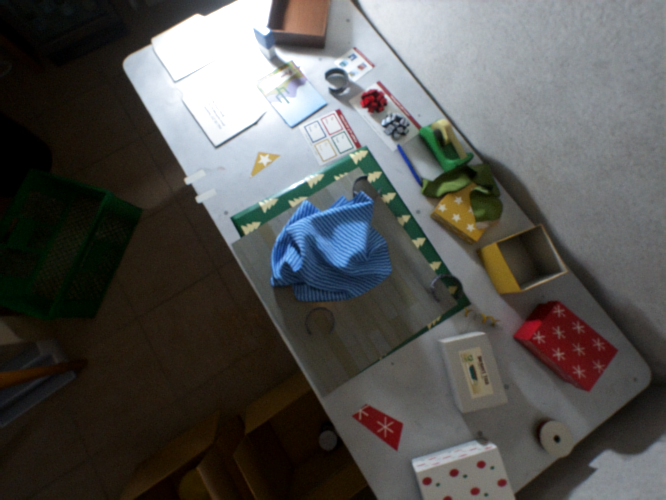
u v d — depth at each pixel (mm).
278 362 1352
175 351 1361
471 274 692
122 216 1370
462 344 616
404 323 666
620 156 494
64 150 1567
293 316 669
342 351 654
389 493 600
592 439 663
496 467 564
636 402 681
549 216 687
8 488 1247
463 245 706
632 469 559
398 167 747
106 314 1394
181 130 767
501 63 585
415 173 733
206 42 818
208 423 1138
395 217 717
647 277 567
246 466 936
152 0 1733
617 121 471
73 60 1682
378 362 651
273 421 1298
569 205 627
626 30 404
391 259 696
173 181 1532
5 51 1693
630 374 647
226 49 814
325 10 839
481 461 566
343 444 1184
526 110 593
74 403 1315
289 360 1354
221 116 771
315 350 654
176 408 1312
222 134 760
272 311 671
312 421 1298
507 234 712
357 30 832
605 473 581
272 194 731
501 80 604
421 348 658
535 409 633
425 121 774
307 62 810
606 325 669
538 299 680
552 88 528
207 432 1088
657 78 404
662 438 577
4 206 1502
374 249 673
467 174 727
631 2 386
